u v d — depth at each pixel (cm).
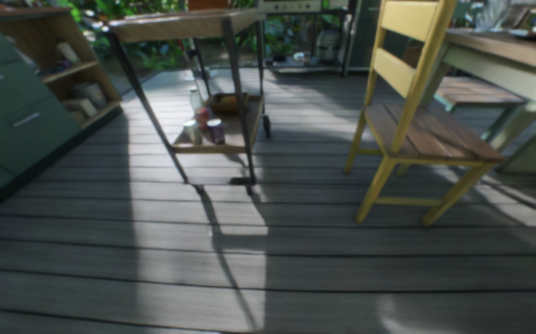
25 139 114.5
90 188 114.0
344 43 245.8
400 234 86.9
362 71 272.3
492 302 65.3
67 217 98.4
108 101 191.8
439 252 79.8
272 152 134.8
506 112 94.7
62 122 135.6
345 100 196.9
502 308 63.8
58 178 121.7
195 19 50.3
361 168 121.6
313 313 66.0
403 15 48.7
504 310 63.4
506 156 126.5
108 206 103.3
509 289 68.0
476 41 57.8
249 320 65.0
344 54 231.4
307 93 212.5
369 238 86.1
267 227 92.2
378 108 83.4
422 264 76.6
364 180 112.9
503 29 67.1
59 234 90.7
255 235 89.2
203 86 241.9
